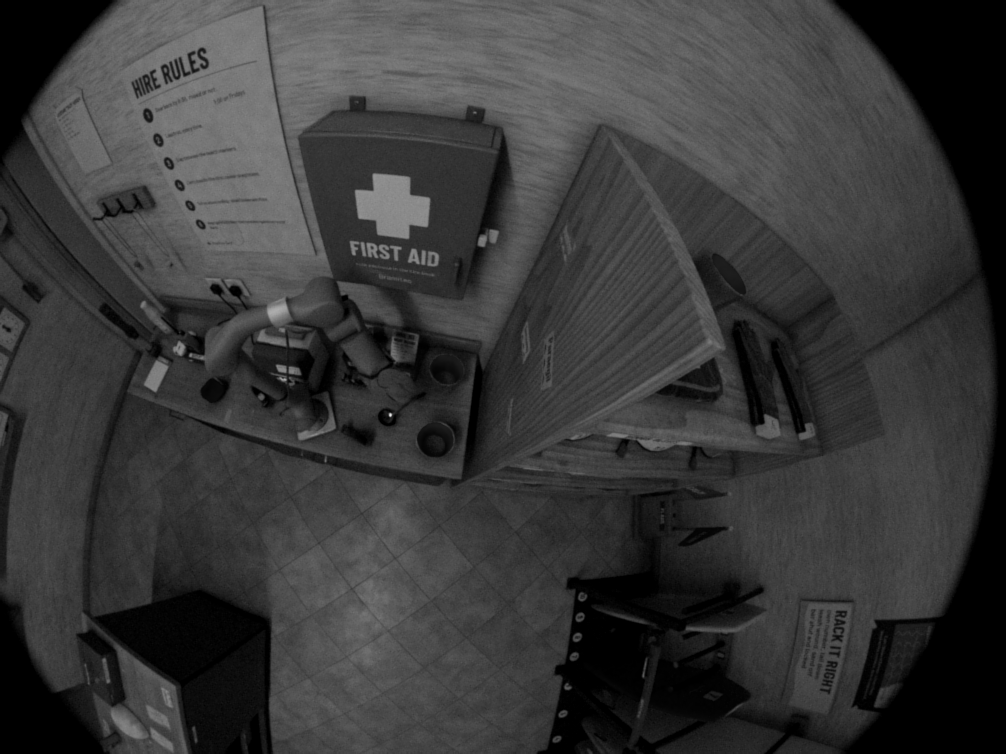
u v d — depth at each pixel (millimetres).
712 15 106
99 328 1028
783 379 472
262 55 204
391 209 414
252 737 622
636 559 1668
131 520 1061
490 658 1288
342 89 297
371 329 837
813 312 498
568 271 419
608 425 340
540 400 460
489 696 1168
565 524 1707
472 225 435
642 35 178
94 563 768
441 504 1640
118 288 998
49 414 611
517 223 546
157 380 743
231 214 507
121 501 1077
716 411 388
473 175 352
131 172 303
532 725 1083
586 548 1660
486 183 362
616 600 1097
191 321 872
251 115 300
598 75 255
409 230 453
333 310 447
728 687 577
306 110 321
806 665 353
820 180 227
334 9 169
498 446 688
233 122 301
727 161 304
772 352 509
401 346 876
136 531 1047
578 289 374
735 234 420
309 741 786
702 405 386
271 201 492
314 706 937
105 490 1045
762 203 340
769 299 536
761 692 468
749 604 760
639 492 1246
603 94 281
